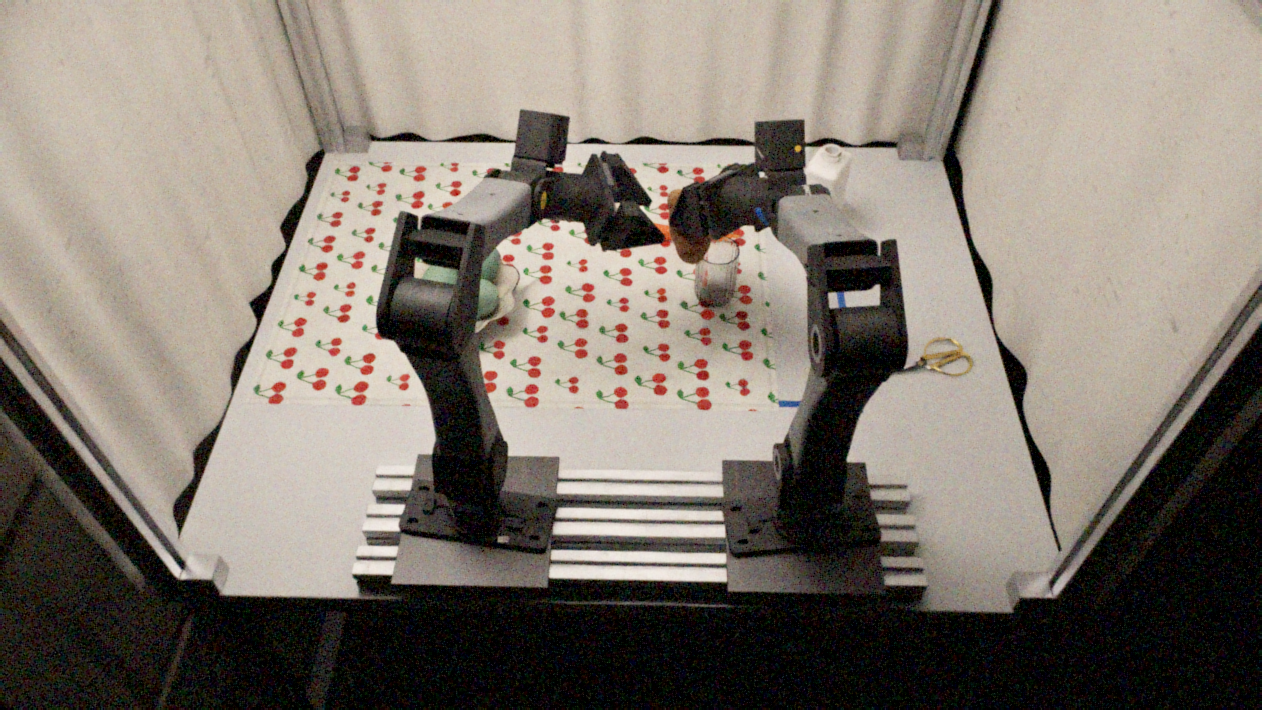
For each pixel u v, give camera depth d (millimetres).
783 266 1554
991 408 1362
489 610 1215
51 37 982
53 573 1331
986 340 1447
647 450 1317
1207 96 944
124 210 1105
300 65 1610
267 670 1406
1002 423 1345
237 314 1412
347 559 1210
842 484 1102
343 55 1666
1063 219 1251
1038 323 1354
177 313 1227
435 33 1621
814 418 987
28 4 943
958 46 1551
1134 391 1040
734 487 1223
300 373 1409
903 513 1240
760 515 1185
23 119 932
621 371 1409
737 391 1384
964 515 1248
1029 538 1225
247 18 1442
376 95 1714
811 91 1684
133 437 1159
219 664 1845
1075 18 1247
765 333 1457
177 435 1264
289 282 1534
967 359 1423
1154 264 1032
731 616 1210
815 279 870
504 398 1377
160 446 1210
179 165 1239
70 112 1003
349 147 1742
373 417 1356
